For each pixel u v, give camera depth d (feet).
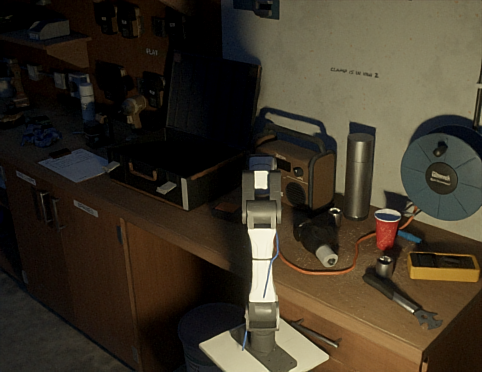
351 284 5.596
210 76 7.727
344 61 6.609
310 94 7.076
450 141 5.590
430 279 5.618
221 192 7.284
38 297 9.908
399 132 6.440
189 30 8.067
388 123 6.495
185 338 8.109
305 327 5.691
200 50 8.073
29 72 11.065
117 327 8.327
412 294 5.431
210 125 7.819
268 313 4.894
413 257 5.747
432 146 5.733
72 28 9.937
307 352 5.052
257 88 7.285
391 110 6.416
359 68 6.510
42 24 9.711
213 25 7.759
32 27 9.599
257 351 4.988
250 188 4.647
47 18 10.350
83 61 9.858
